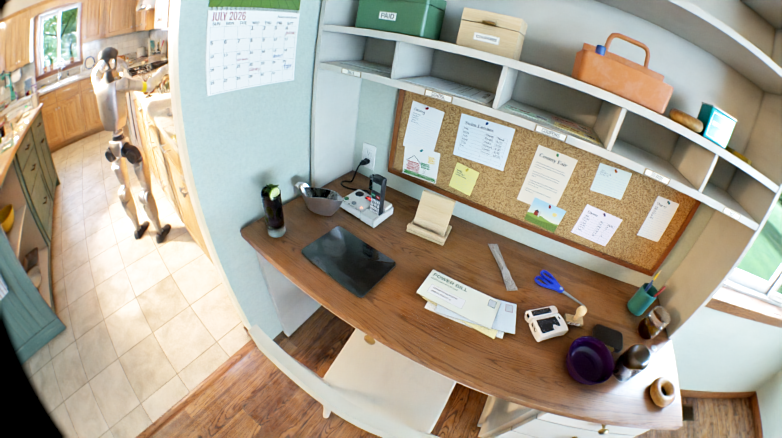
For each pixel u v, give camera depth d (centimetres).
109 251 89.4
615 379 48.2
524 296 75.1
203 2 40.5
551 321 63.8
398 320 61.1
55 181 78.3
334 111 96.6
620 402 41.5
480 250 91.4
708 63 50.7
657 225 73.0
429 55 85.5
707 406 67.1
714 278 50.0
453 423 86.8
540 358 55.7
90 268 69.2
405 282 72.8
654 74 52.1
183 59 42.1
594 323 66.7
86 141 160.0
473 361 53.8
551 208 88.6
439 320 63.4
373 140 112.4
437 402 64.4
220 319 100.1
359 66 81.5
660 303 73.7
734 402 56.9
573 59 70.8
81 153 139.7
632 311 70.3
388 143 109.6
